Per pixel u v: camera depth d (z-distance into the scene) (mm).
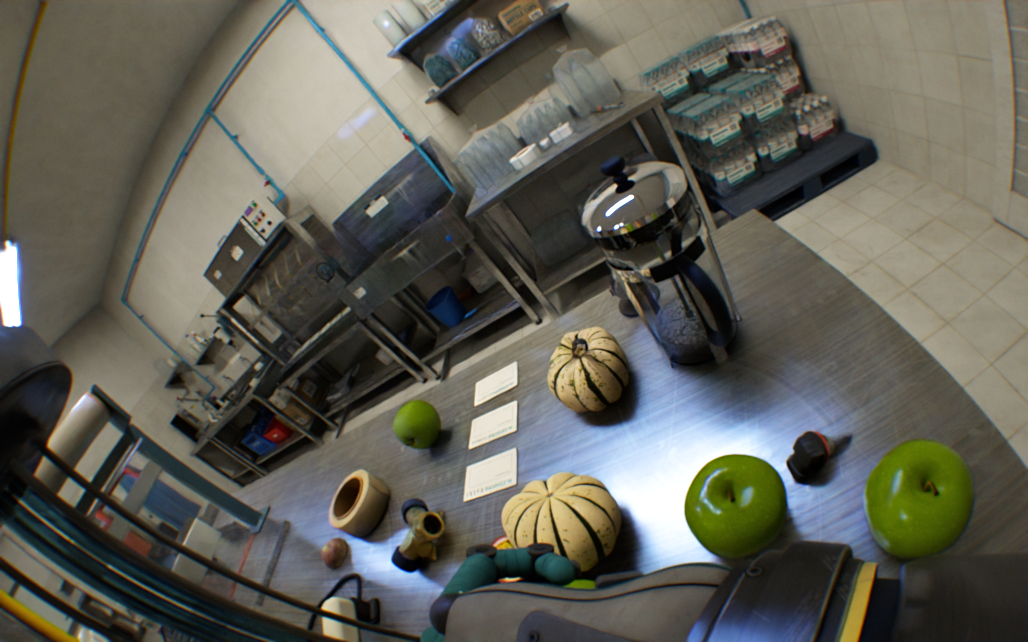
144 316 2822
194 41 1413
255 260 2138
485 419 546
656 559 270
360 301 2072
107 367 2587
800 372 303
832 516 204
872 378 247
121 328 2888
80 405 447
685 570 71
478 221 1726
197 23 1300
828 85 1382
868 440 220
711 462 242
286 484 835
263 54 1666
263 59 1686
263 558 638
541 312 2291
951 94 689
